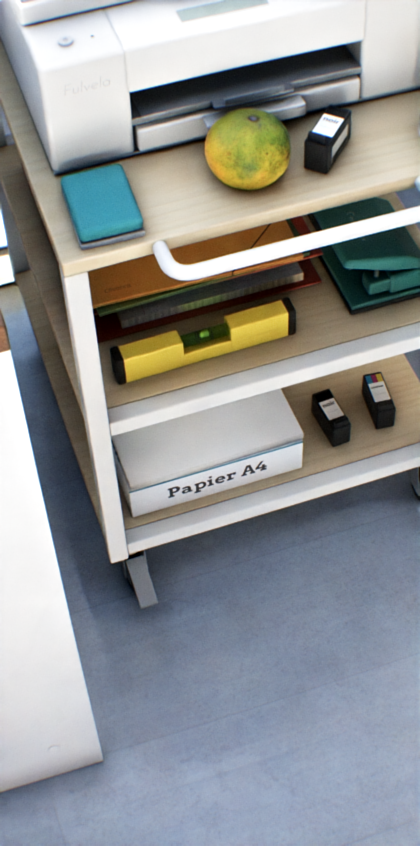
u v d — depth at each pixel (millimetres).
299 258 1439
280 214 1229
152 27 1195
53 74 1172
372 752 1487
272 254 1194
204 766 1484
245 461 1560
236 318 1412
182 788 1468
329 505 1700
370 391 1630
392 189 1251
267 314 1414
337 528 1678
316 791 1460
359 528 1676
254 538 1673
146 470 1537
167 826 1441
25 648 1260
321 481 1594
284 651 1572
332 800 1452
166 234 1207
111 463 1423
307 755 1488
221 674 1556
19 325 1913
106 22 1203
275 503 1583
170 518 1569
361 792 1457
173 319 1460
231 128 1199
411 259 1424
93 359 1293
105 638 1592
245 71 1276
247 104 1266
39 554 1153
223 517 1569
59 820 1449
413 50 1283
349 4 1217
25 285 1815
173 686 1549
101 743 1506
